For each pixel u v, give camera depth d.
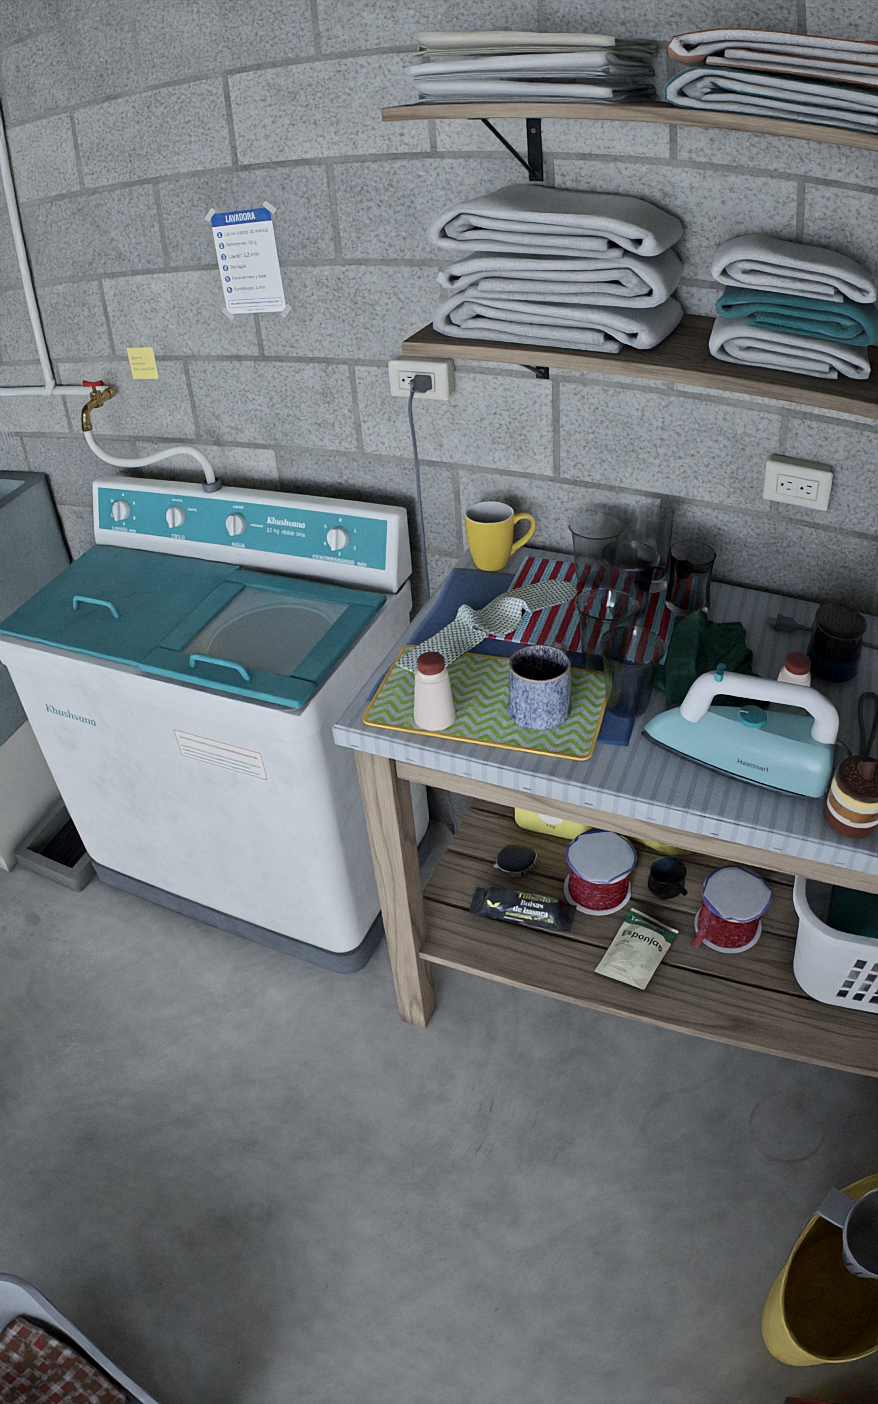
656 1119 1.714
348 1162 1.695
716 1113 1.706
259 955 2.110
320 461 1.836
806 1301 1.351
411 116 1.029
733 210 1.199
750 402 1.398
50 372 1.942
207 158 1.468
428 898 1.871
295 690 1.530
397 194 1.398
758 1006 1.591
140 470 2.052
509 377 1.553
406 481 1.785
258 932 2.062
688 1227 1.520
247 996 2.022
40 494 2.162
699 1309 1.383
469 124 1.268
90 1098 1.816
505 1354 1.359
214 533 1.884
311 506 1.770
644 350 1.190
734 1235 1.491
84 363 1.907
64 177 1.593
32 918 2.219
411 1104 1.792
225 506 1.848
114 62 1.376
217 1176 1.674
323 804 1.685
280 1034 1.940
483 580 1.656
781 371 1.122
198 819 1.858
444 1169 1.672
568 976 1.690
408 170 1.361
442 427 1.674
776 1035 1.538
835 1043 1.505
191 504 1.881
